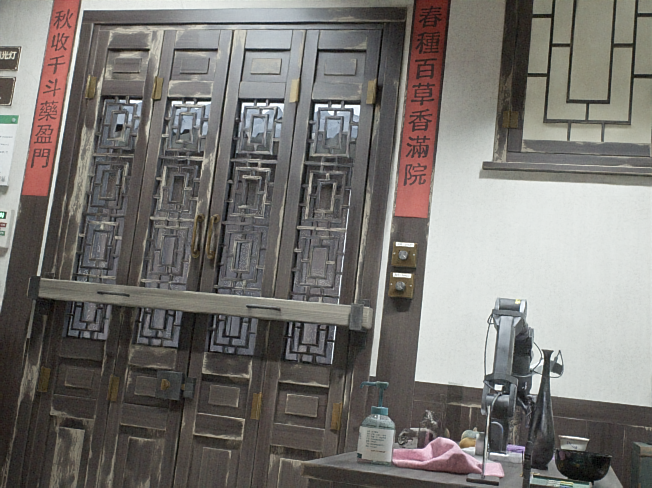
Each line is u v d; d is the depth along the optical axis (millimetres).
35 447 3381
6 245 3565
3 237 3570
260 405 3157
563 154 3061
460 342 3033
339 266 7381
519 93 3142
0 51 3761
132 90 3551
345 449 3058
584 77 3111
